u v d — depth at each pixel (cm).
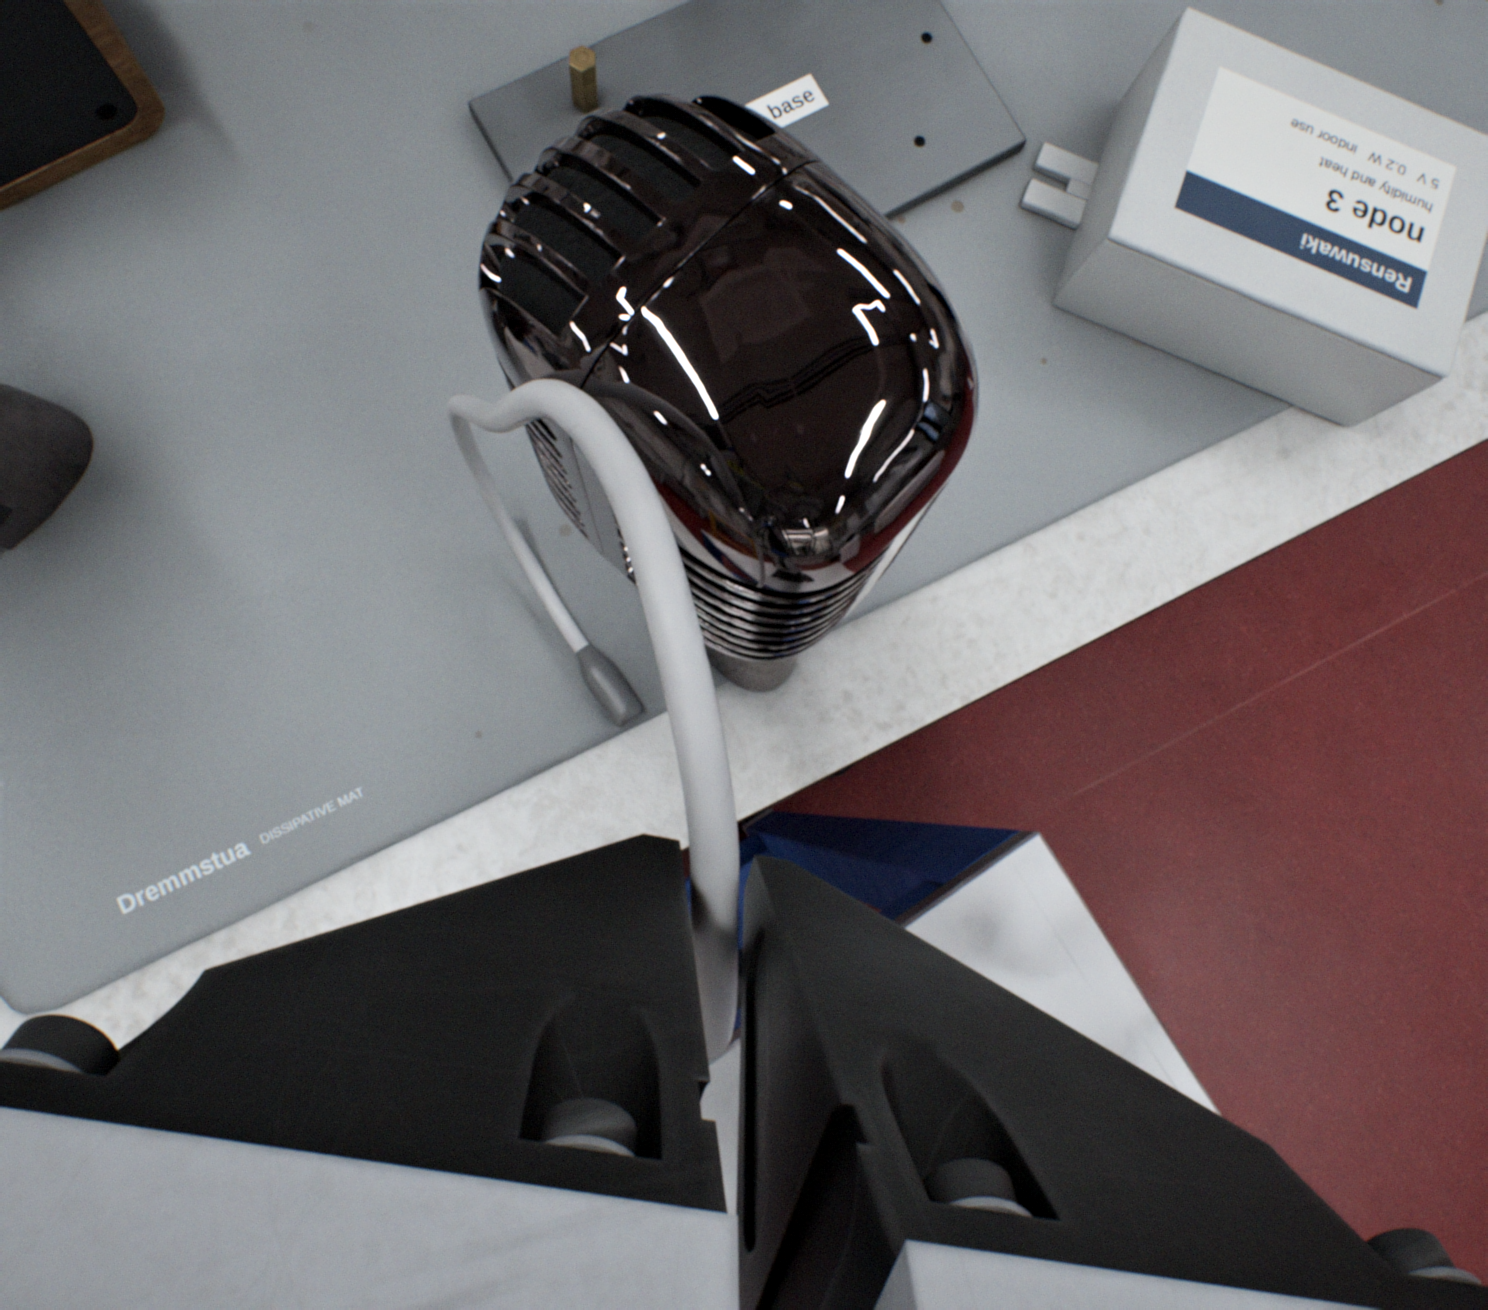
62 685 31.3
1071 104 37.4
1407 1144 124.3
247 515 32.5
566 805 32.4
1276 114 32.8
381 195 34.4
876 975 8.9
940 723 126.0
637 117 15.0
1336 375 34.1
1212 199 32.2
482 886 9.0
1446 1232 123.2
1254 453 36.4
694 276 14.1
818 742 33.5
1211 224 32.1
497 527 33.2
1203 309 33.4
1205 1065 123.3
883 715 33.8
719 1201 5.4
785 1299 7.3
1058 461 35.4
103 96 31.7
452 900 8.5
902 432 14.8
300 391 33.3
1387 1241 6.5
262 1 35.0
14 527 31.0
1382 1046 125.7
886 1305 5.3
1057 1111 7.2
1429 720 132.2
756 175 14.6
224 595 32.1
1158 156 32.2
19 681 31.2
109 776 31.1
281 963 6.9
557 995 7.3
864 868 54.9
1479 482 137.7
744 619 18.5
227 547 32.3
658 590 10.5
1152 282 33.0
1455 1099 125.6
